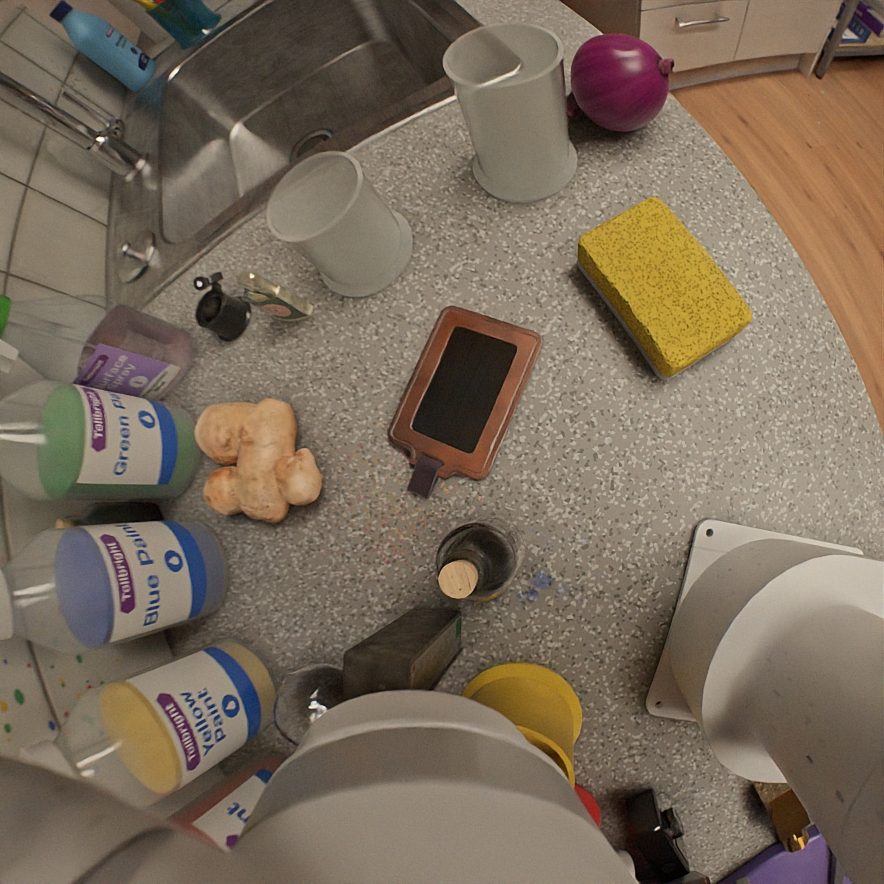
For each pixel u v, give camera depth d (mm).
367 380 296
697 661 175
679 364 212
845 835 55
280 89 570
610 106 213
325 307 311
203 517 334
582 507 252
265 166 565
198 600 286
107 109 443
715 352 232
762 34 715
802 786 87
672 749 222
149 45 512
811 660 116
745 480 224
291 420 292
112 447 249
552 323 263
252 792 243
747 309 200
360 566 290
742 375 227
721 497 228
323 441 303
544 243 266
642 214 219
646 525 240
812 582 147
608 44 185
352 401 299
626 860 63
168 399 356
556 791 60
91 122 406
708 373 233
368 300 300
